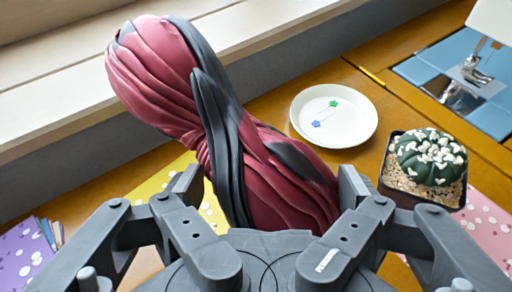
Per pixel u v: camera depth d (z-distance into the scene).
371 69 0.459
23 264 0.291
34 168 0.424
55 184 0.463
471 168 0.349
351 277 0.087
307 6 0.414
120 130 0.464
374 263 0.112
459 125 0.387
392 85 0.436
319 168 0.159
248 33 0.382
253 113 0.415
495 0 0.342
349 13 0.588
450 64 0.459
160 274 0.090
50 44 0.385
